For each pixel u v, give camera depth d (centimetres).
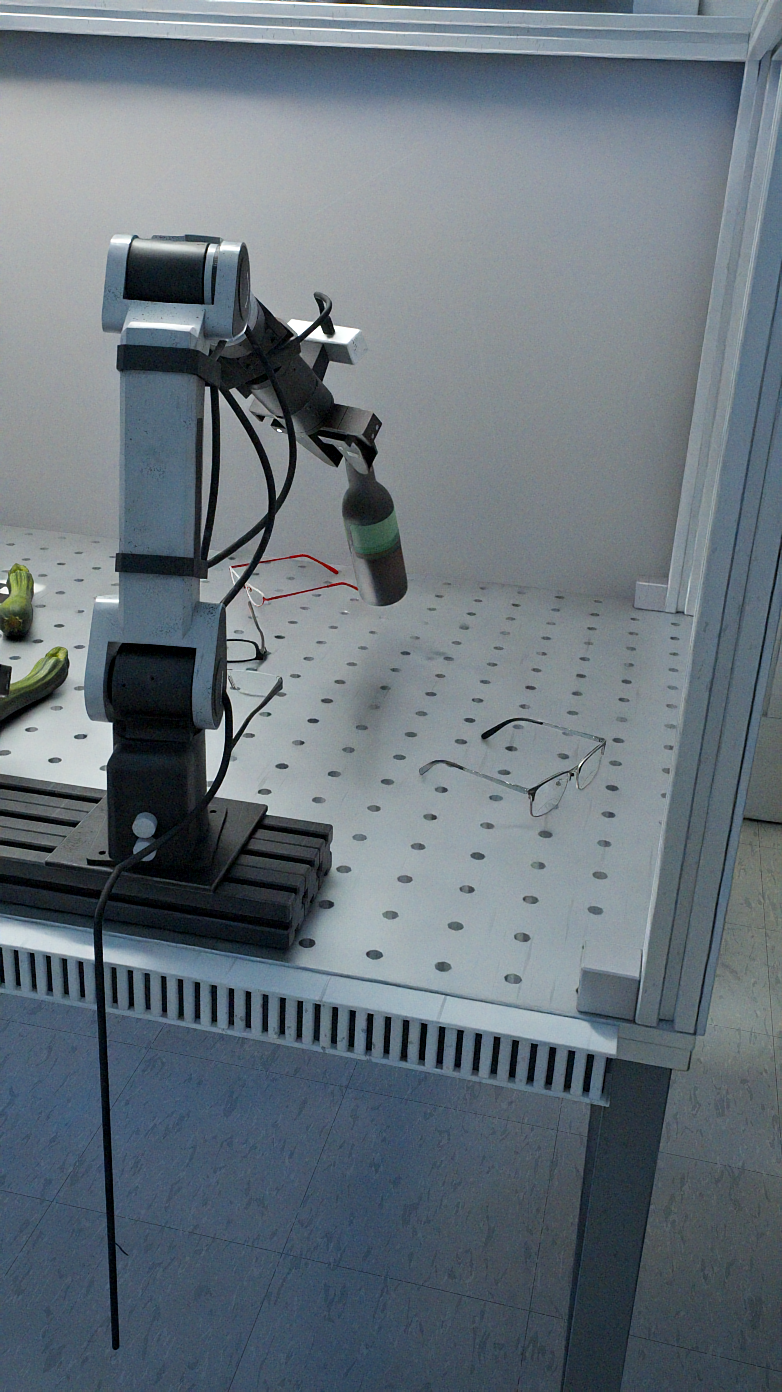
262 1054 189.0
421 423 164.4
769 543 71.4
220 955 90.7
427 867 102.6
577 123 147.2
